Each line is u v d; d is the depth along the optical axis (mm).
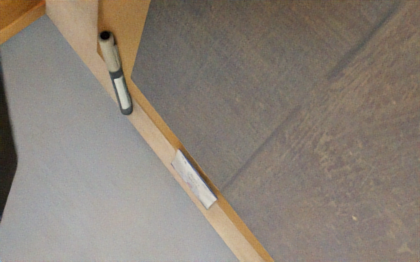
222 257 1133
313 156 688
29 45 1153
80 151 1135
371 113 567
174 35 774
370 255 718
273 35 614
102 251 1116
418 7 455
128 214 1128
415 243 634
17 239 1106
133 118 1075
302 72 612
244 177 860
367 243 708
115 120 1148
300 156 710
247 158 818
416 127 532
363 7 497
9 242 1104
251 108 732
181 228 1133
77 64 1156
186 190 1081
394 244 665
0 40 1080
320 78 595
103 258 1114
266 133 739
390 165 590
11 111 1134
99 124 1145
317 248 814
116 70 964
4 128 80
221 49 706
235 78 720
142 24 830
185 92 847
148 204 1134
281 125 702
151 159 1145
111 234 1121
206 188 979
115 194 1131
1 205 79
